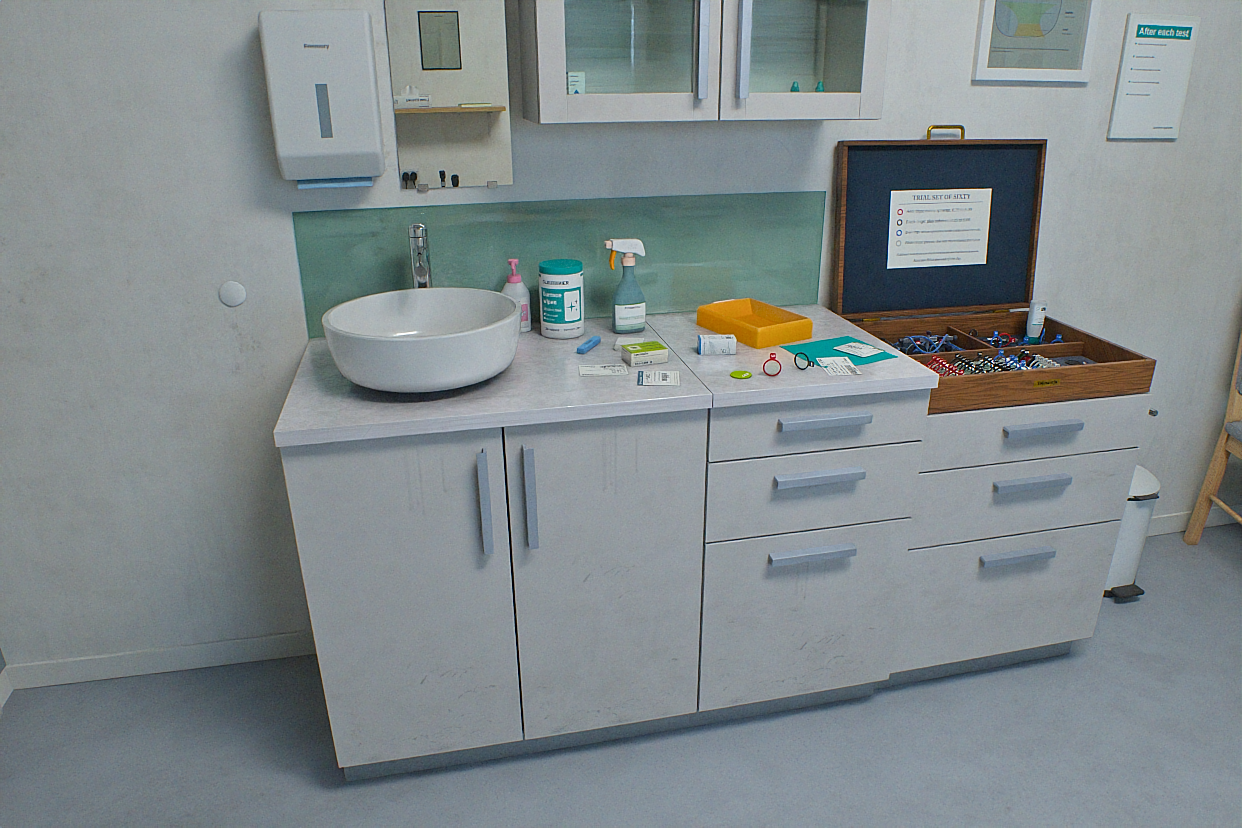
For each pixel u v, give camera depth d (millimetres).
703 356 1889
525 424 1609
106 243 1870
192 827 1803
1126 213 2423
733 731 2081
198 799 1876
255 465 2138
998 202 2266
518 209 2046
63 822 1805
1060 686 2211
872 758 1990
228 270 1951
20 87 1719
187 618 2252
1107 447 2003
